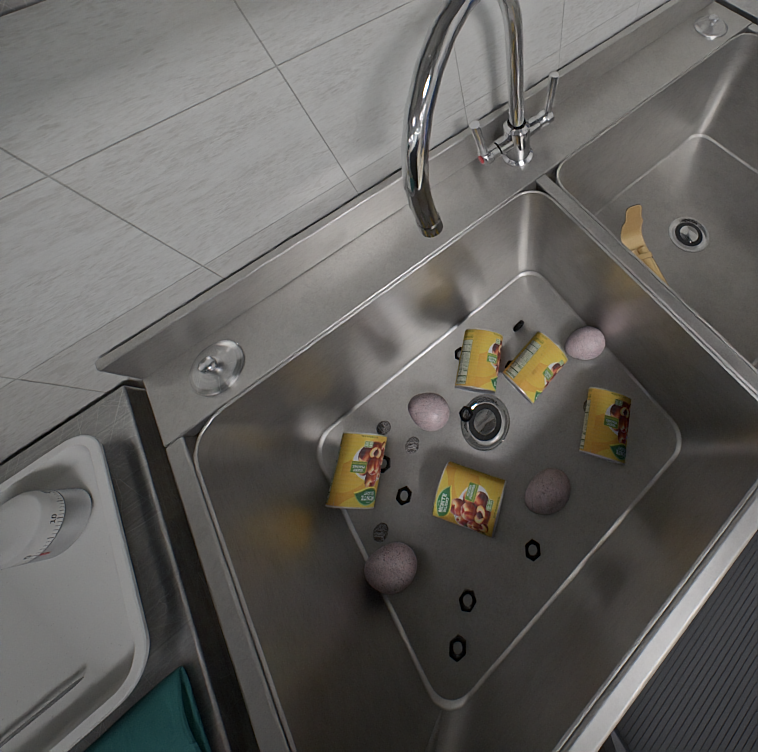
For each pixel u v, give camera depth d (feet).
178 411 1.729
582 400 2.607
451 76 1.930
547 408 2.589
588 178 2.748
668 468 2.393
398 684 1.828
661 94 2.646
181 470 1.620
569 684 1.435
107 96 1.128
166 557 1.483
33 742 1.257
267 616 1.461
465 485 2.200
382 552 2.126
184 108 1.273
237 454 1.863
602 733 1.243
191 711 1.282
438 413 2.430
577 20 2.277
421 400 2.474
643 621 1.398
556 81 2.094
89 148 1.180
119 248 1.432
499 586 2.164
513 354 2.761
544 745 1.279
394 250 2.085
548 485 2.227
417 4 1.563
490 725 1.623
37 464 1.559
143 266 1.537
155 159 1.316
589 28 2.402
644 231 3.206
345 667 1.624
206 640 1.398
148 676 1.330
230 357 1.813
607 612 1.626
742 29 2.898
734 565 3.628
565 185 2.573
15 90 1.002
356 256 2.073
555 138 2.432
